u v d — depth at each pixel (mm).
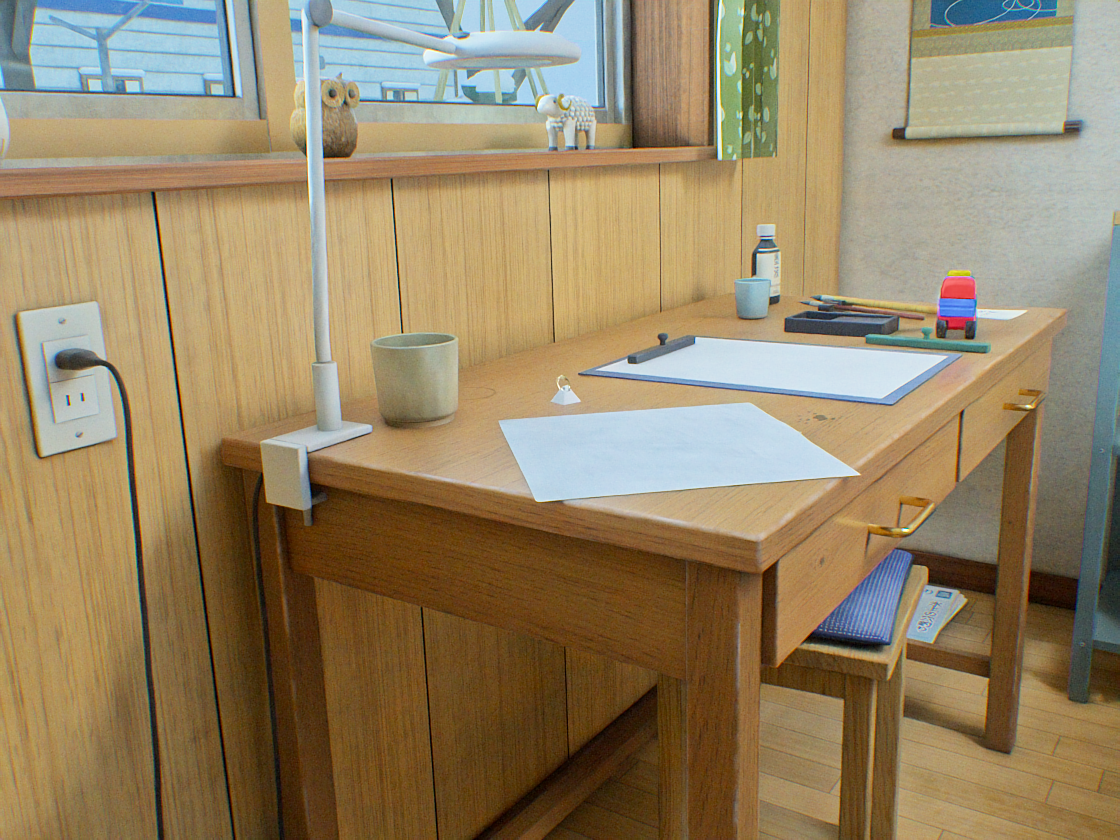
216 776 1116
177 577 1046
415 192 1264
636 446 953
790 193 2194
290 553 1056
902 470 1028
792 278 2255
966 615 2337
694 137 1854
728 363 1304
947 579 2488
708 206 1896
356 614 1264
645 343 1473
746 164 2005
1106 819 1624
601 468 894
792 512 776
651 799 1713
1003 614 1755
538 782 1645
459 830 1487
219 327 1053
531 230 1465
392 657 1327
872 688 1251
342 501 995
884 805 1539
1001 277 2283
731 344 1429
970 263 2312
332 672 1241
